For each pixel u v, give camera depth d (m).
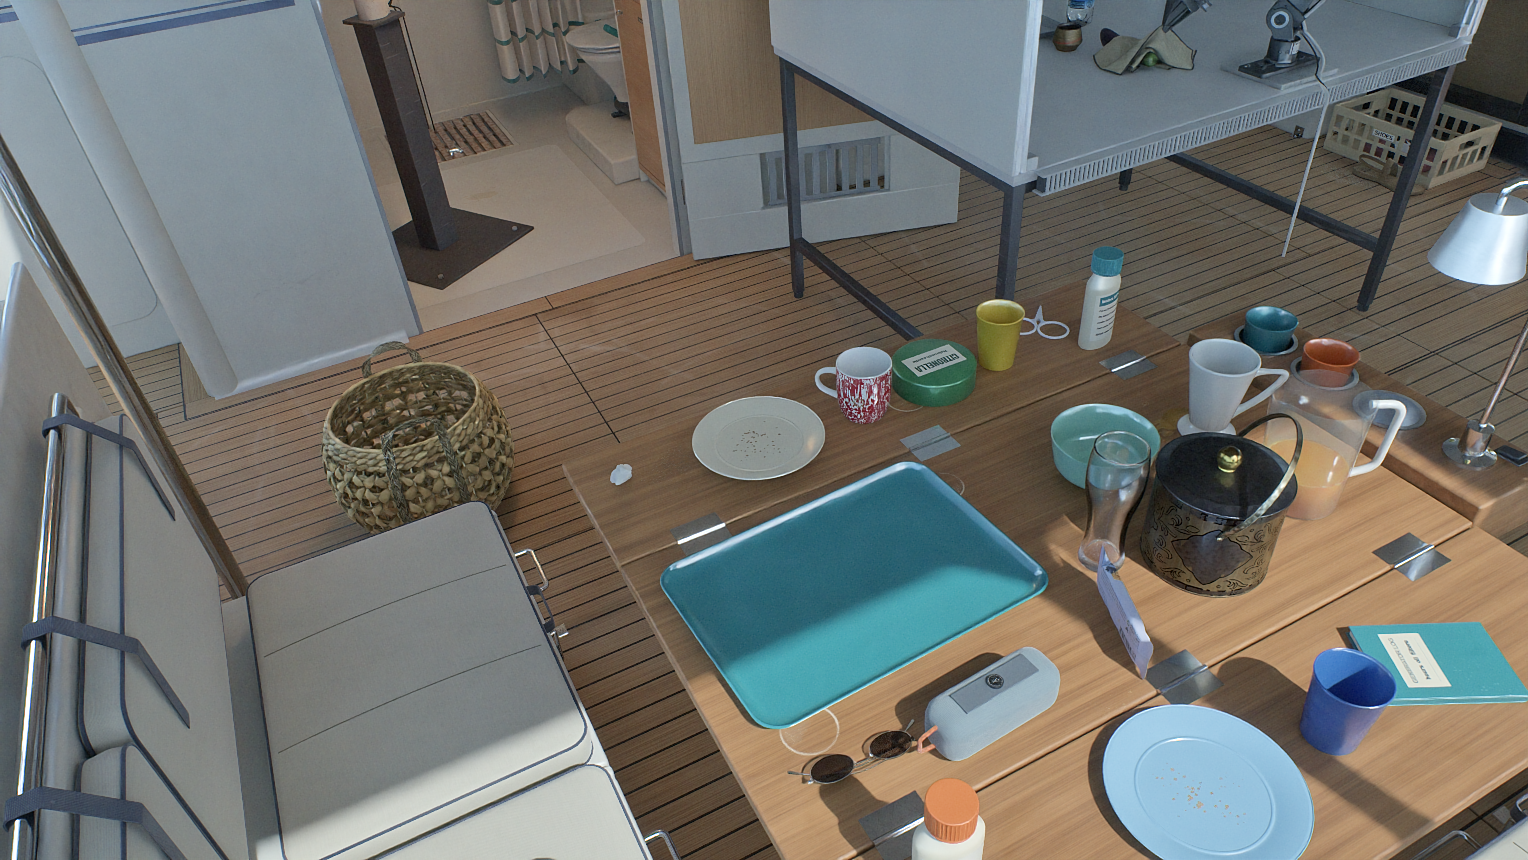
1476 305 3.008
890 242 3.549
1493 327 2.917
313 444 2.854
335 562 1.798
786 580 1.313
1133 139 2.174
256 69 2.668
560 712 1.516
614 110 4.438
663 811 1.893
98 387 3.158
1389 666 1.138
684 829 1.862
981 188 3.831
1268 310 1.631
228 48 2.614
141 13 2.491
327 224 2.962
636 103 3.802
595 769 1.439
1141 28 2.722
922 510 1.398
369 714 1.525
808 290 3.331
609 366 3.061
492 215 3.924
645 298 3.360
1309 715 1.066
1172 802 1.035
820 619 1.258
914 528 1.372
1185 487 1.200
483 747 1.473
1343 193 3.610
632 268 3.526
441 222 3.657
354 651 1.624
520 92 4.964
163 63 2.567
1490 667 1.128
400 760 1.462
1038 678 1.096
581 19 4.330
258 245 2.906
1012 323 1.582
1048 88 2.431
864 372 1.590
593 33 4.067
